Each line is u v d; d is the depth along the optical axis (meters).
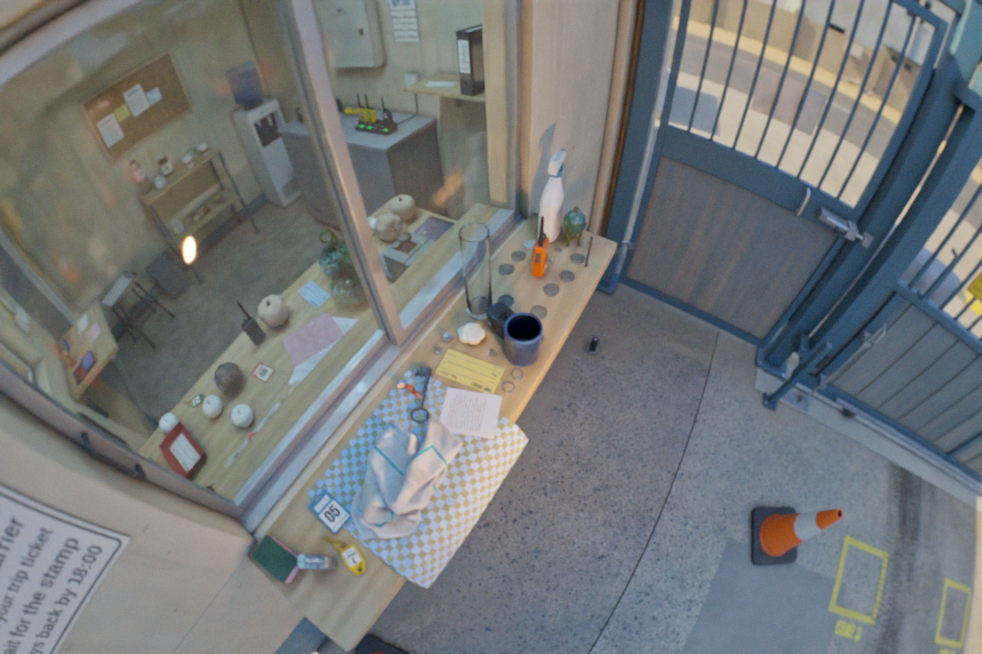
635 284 2.285
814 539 1.308
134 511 0.376
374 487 0.733
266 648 0.836
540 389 2.001
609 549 1.479
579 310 1.015
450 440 0.808
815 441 1.633
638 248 2.102
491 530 1.577
